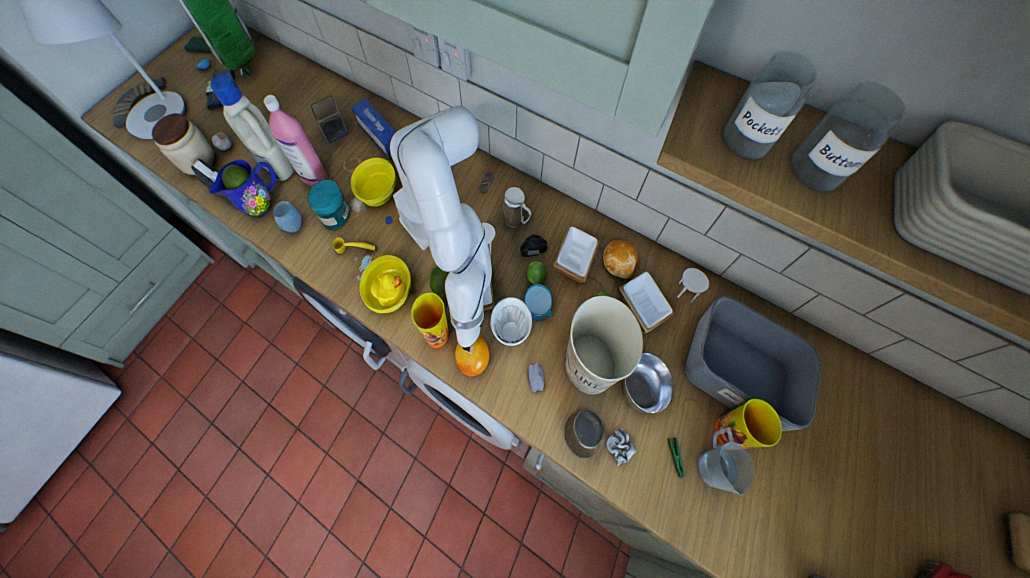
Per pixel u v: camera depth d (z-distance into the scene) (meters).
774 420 0.735
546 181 1.105
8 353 1.364
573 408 0.856
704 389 0.858
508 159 1.130
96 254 1.544
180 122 1.045
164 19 1.345
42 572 1.483
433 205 0.598
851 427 0.841
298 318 1.920
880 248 0.509
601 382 0.742
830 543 0.751
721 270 0.974
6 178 1.253
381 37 1.072
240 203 0.989
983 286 0.486
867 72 0.555
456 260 0.654
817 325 0.929
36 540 1.527
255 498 1.590
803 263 0.828
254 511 1.570
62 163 1.362
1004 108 0.505
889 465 0.809
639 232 1.042
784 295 0.919
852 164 0.499
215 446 1.672
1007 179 0.507
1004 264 0.466
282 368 1.815
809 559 0.740
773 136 0.532
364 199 1.031
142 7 1.281
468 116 0.662
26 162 1.281
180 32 1.401
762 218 0.816
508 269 1.001
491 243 1.034
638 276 0.938
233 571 1.486
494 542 1.528
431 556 1.508
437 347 0.912
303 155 1.006
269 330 1.893
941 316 0.743
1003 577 0.729
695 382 0.861
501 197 1.098
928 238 0.492
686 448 0.822
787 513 0.772
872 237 0.516
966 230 0.460
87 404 1.608
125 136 1.192
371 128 1.125
